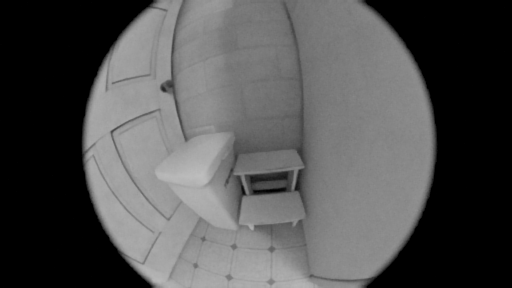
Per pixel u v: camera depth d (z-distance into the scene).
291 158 0.511
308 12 0.109
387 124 0.068
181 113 0.545
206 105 0.524
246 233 0.499
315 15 0.097
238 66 0.426
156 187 0.315
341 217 0.169
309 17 0.126
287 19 0.261
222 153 0.372
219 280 0.169
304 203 0.498
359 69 0.093
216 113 0.545
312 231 0.326
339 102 0.192
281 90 0.476
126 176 0.154
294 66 0.411
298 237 0.429
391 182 0.054
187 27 0.248
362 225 0.088
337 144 0.227
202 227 0.513
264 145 0.621
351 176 0.165
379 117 0.083
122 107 0.127
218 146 0.390
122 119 0.139
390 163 0.063
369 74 0.075
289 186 0.611
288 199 0.510
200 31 0.291
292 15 0.199
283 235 0.463
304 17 0.146
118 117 0.115
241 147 0.635
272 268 0.268
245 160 0.542
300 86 0.458
